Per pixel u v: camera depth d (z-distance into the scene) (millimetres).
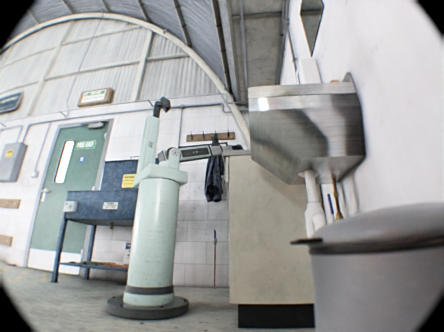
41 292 1315
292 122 695
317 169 778
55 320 832
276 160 855
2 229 2679
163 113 3006
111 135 2986
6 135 3341
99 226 2523
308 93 710
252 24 1828
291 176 864
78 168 2865
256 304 978
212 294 1782
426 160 402
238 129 2765
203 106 2963
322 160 702
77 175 2827
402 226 172
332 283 217
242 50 2090
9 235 2630
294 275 999
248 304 982
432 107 373
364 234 193
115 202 1989
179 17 2904
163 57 3503
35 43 4520
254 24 1827
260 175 1198
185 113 2958
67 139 3081
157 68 3511
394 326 154
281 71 2174
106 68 3696
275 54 2128
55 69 3948
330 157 679
